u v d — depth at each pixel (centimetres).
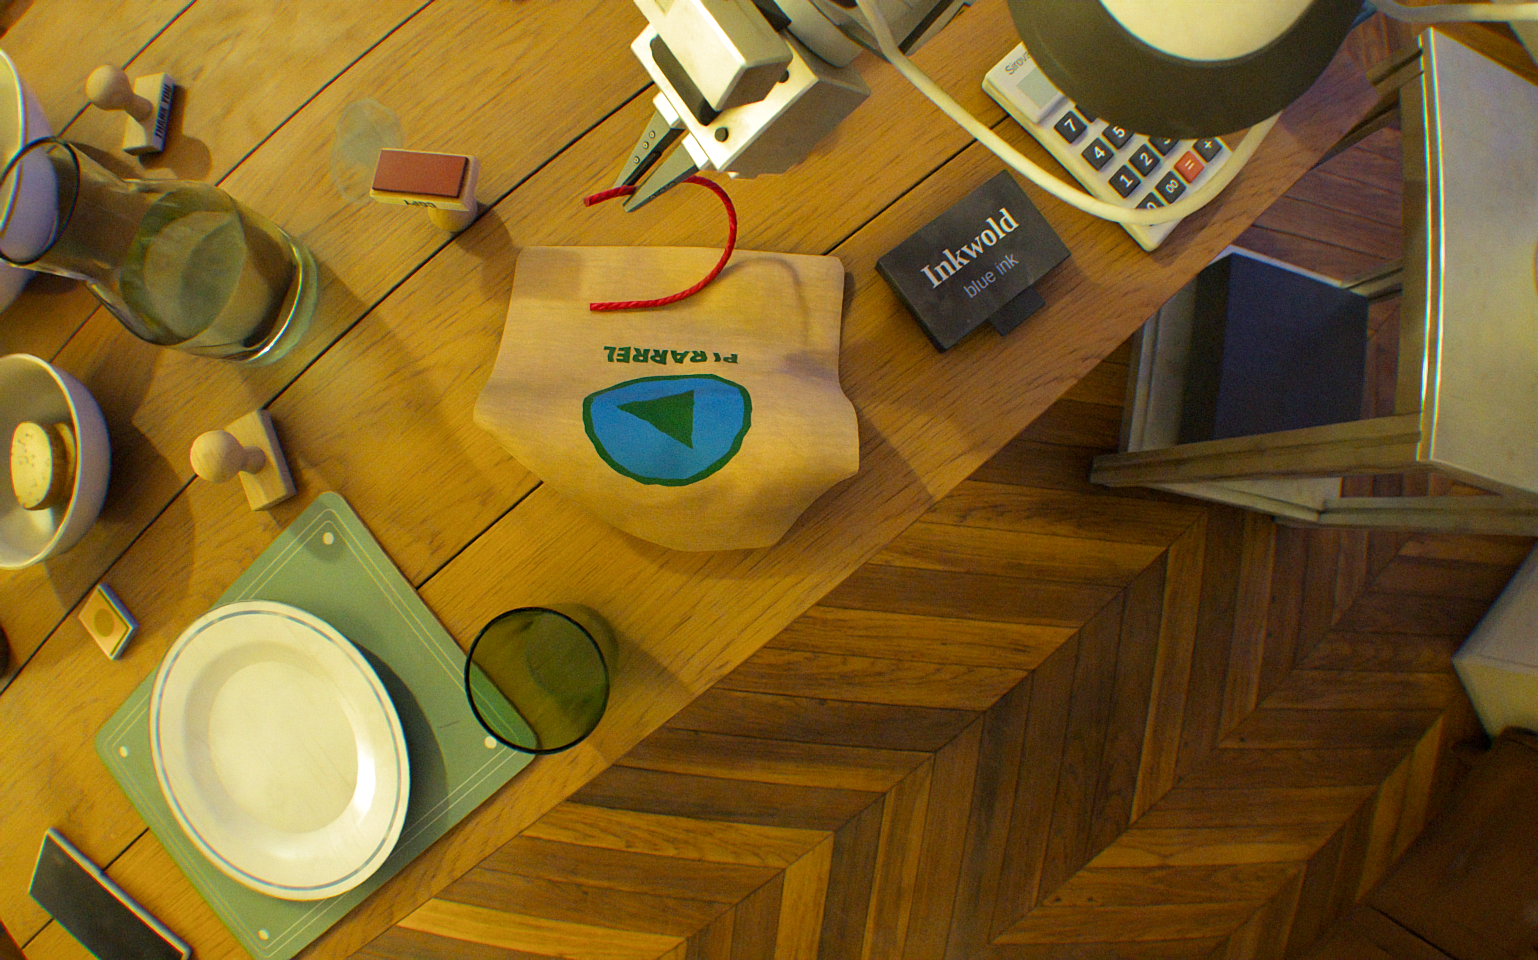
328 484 50.0
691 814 123.2
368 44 51.1
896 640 124.1
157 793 48.7
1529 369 52.5
